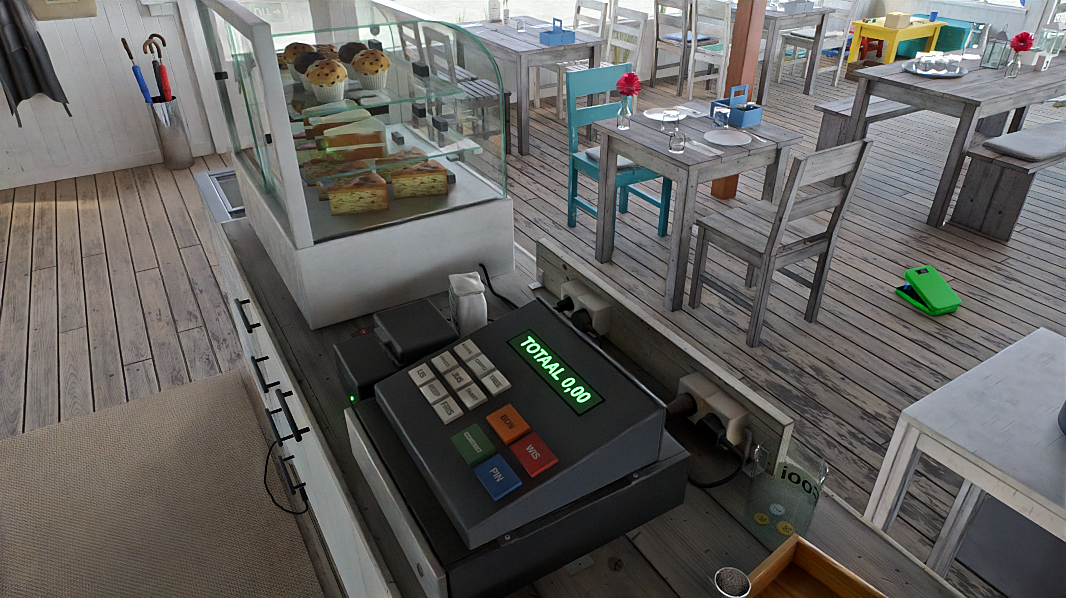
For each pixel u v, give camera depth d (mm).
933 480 2388
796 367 2935
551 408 951
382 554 957
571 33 4894
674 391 1241
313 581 2049
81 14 4374
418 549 855
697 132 3227
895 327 3190
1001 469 1071
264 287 1576
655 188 4608
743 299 3033
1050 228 4067
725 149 3027
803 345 3071
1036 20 6950
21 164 4624
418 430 966
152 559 2117
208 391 2805
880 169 4885
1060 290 3466
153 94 4834
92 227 4129
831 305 3355
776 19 5809
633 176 3670
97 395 2795
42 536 2193
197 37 4805
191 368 2945
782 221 2710
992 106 3823
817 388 2815
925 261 3730
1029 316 3264
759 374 2894
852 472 2420
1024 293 3442
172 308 3354
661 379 1266
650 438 931
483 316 1300
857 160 2770
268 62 1127
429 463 915
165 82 4638
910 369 2921
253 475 2411
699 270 3216
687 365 1185
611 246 3694
